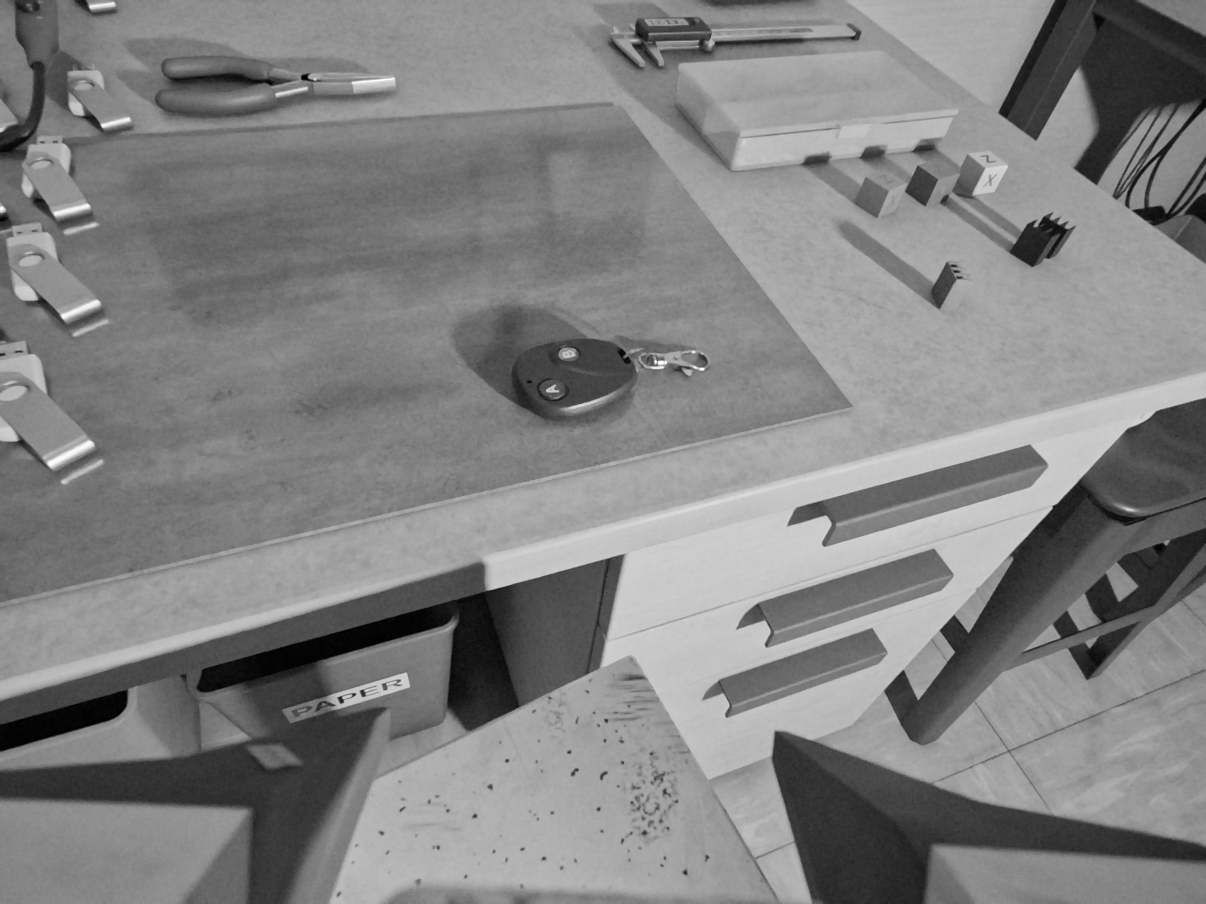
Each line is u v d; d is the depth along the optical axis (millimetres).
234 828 76
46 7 475
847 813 106
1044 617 846
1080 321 448
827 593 561
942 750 1042
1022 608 847
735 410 366
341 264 406
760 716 793
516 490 325
